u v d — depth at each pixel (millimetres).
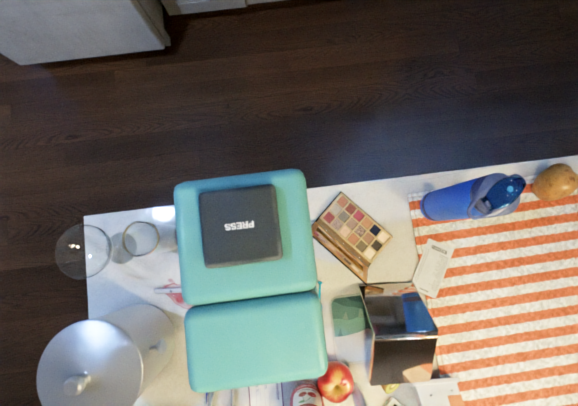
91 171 1667
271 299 292
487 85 1732
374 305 659
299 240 293
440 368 697
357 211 727
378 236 721
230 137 1691
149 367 563
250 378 280
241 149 1685
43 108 1701
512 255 725
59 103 1705
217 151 1683
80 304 1594
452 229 730
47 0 1233
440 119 1710
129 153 1678
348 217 726
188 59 1736
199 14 1765
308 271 291
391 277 722
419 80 1733
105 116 1699
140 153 1679
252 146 1687
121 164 1672
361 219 725
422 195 738
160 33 1596
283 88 1722
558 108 1721
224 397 692
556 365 700
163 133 1691
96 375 518
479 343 704
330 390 634
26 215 1640
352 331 707
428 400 646
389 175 1675
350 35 1758
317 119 1705
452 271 720
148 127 1694
